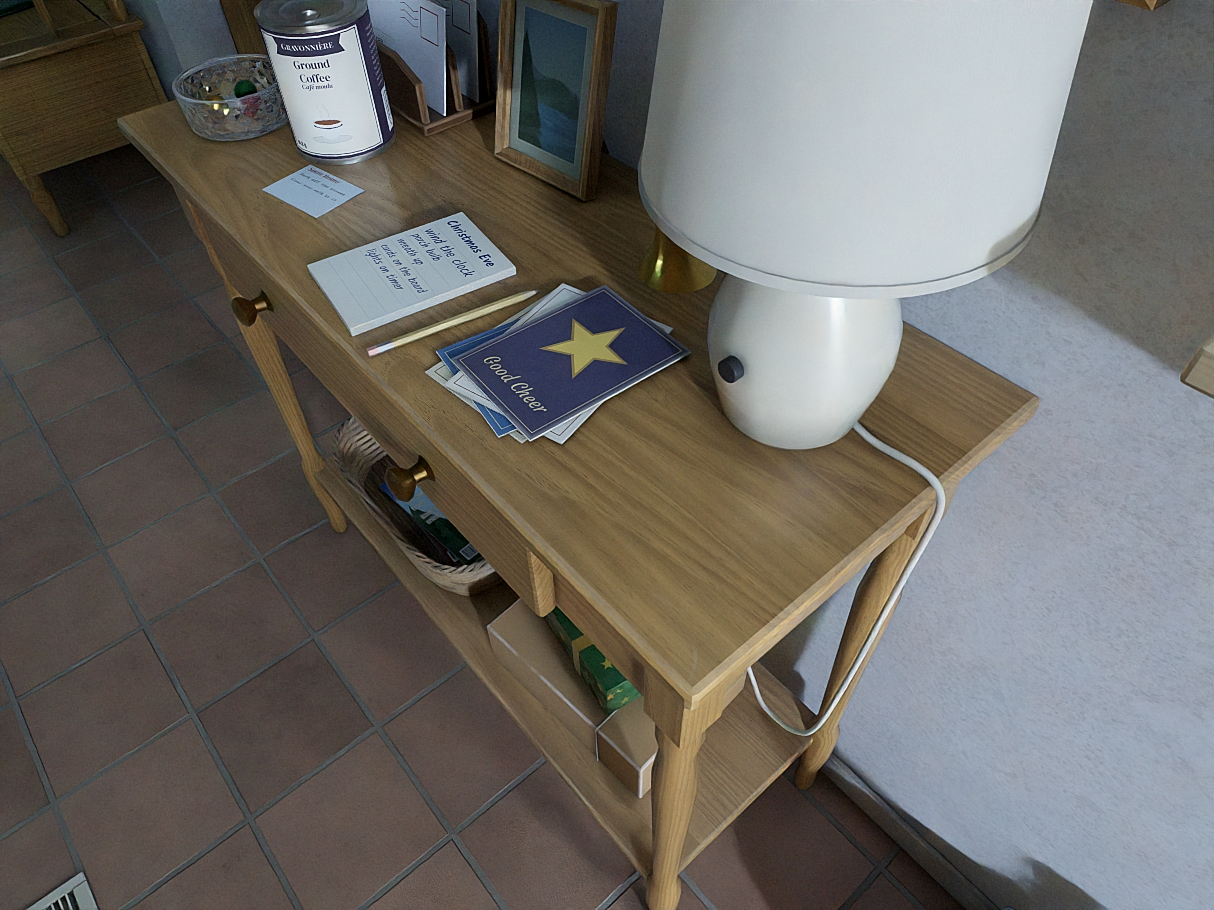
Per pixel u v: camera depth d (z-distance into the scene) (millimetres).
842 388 515
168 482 1584
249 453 1629
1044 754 812
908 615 868
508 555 629
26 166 2011
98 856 1133
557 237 761
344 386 768
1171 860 750
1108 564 643
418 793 1181
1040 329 587
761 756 1030
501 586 1205
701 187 408
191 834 1150
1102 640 685
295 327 803
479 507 625
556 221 779
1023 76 348
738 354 524
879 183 366
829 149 361
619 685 942
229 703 1279
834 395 518
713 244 418
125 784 1199
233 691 1292
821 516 540
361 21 789
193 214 996
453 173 842
